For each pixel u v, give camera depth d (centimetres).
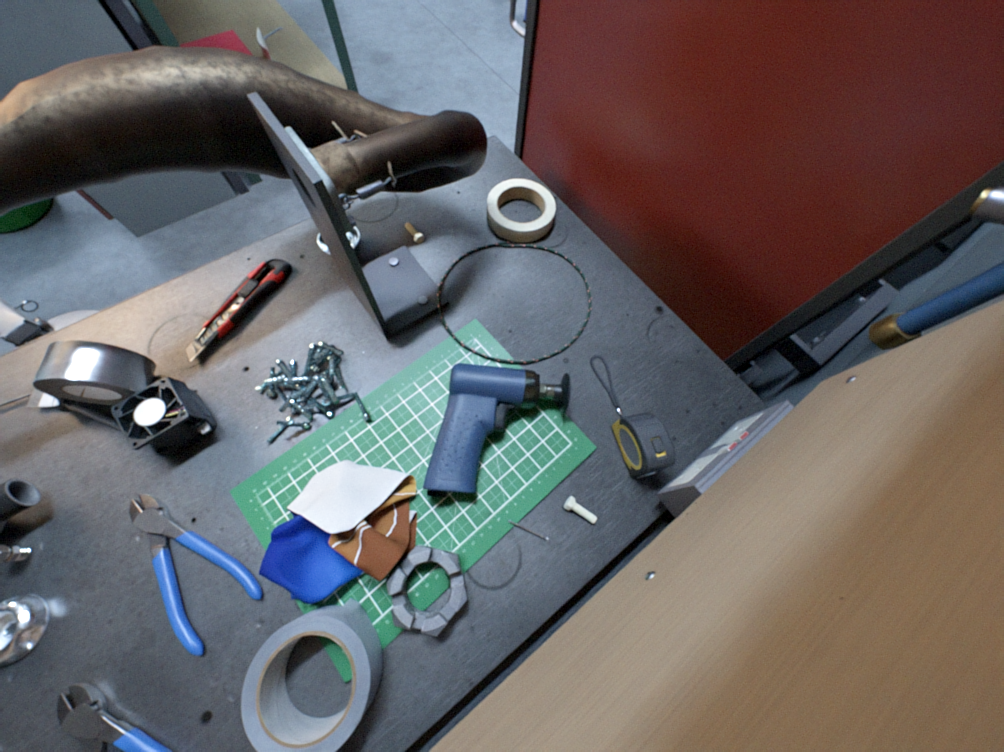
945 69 30.0
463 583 39.4
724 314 59.5
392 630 39.9
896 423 22.0
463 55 221.0
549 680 24.0
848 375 36.3
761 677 13.2
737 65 40.8
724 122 44.8
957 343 25.8
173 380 43.9
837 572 15.0
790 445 30.7
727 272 55.1
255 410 48.0
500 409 46.6
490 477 46.5
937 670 9.7
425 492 45.3
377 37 222.0
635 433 43.8
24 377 47.6
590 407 51.0
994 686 8.6
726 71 41.9
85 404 46.9
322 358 51.2
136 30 117.0
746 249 51.0
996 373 19.4
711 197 51.0
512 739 20.9
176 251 158.6
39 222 159.5
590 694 19.5
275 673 36.5
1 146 29.3
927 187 34.3
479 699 40.3
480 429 45.1
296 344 51.7
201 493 44.0
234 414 47.6
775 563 18.4
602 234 72.0
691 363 54.6
